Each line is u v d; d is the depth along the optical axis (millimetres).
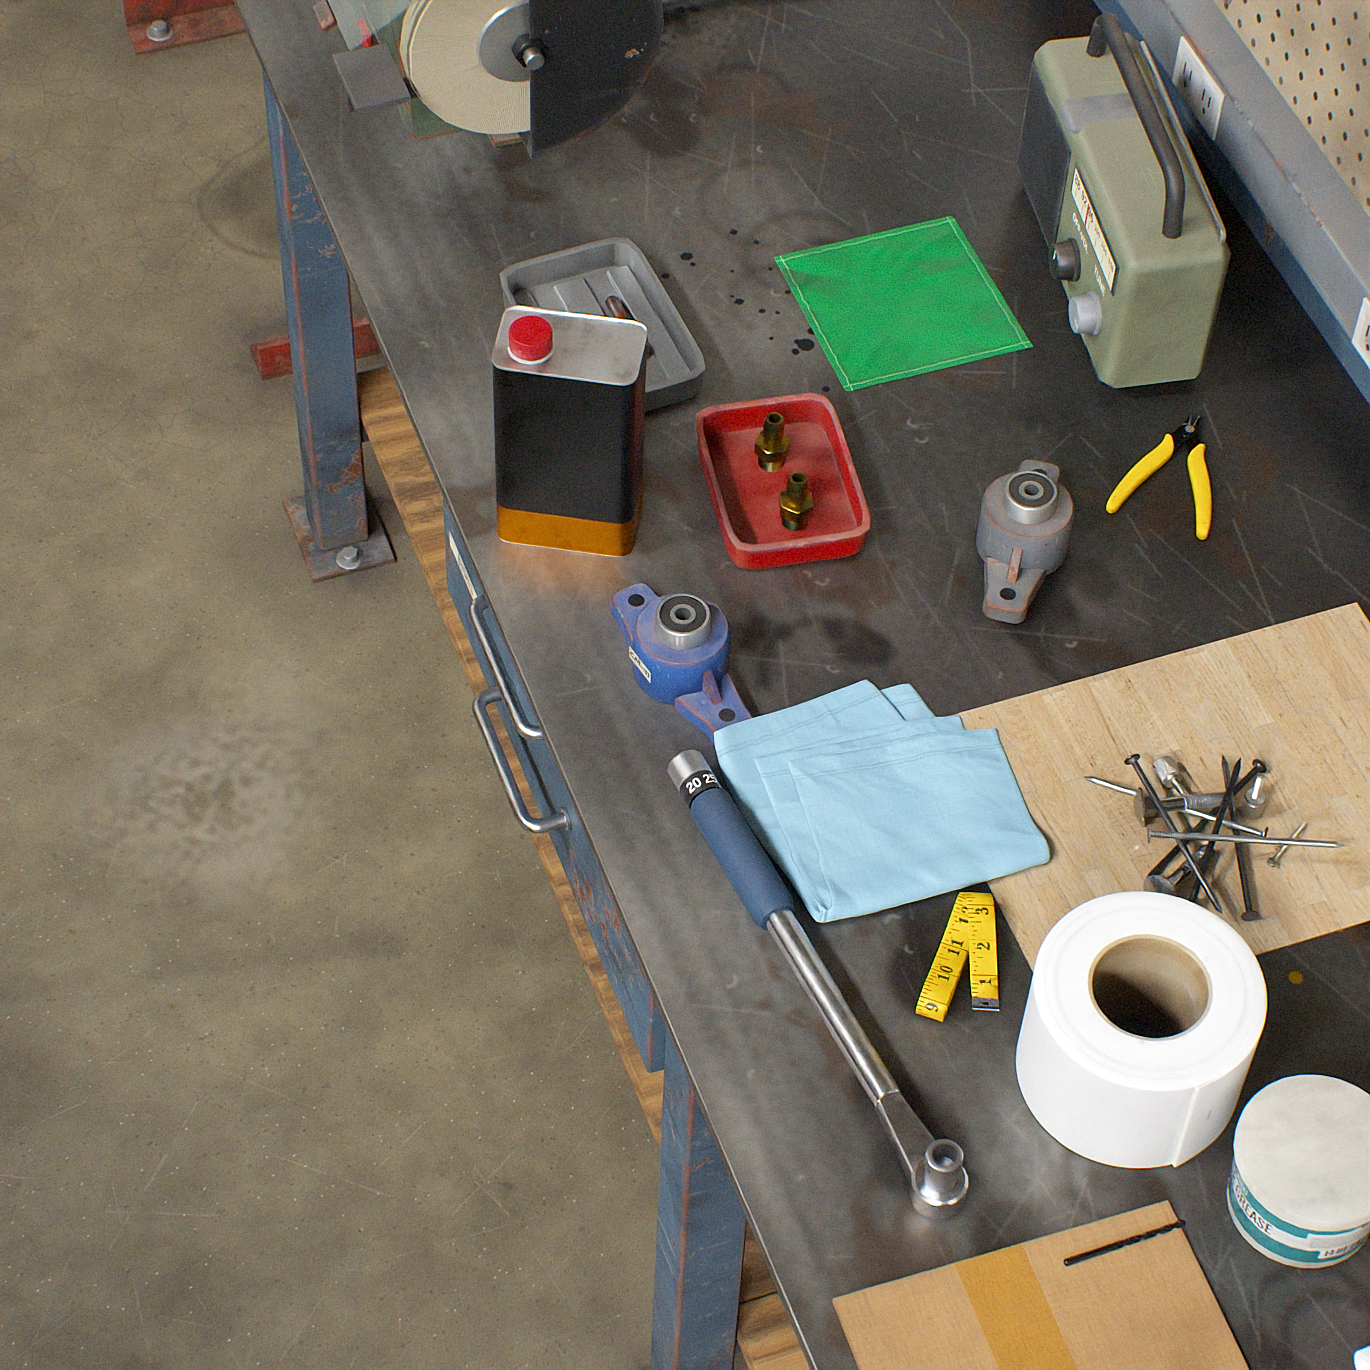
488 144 2652
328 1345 2924
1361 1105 1996
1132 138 2455
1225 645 2330
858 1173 2037
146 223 3869
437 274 2550
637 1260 2992
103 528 3551
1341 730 2283
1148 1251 2005
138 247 3842
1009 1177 2040
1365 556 2394
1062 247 2487
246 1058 3117
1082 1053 1978
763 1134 2053
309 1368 2908
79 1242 2982
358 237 2574
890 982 2132
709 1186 2465
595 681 2288
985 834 2200
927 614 2341
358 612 3487
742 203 2618
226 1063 3113
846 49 2748
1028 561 2346
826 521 2391
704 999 2118
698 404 2469
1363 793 2247
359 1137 3065
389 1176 3039
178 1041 3127
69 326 3752
